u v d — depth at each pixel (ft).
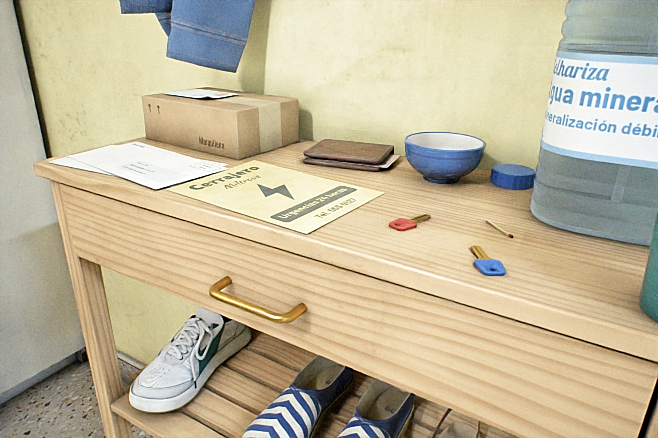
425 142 2.147
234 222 1.639
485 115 2.178
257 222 1.607
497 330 1.279
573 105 1.444
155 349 4.292
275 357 3.084
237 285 1.766
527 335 1.240
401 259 1.379
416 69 2.274
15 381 4.282
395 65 2.320
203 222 1.722
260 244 1.637
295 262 1.579
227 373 2.940
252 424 2.389
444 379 1.420
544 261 1.382
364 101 2.466
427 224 1.613
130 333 4.429
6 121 3.777
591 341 1.140
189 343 2.800
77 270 2.386
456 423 2.534
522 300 1.198
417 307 1.388
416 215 1.684
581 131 1.446
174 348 2.791
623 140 1.395
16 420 4.213
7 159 3.842
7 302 4.077
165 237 1.898
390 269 1.370
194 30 2.347
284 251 1.590
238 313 1.815
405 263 1.358
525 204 1.800
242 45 2.536
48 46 3.688
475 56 2.120
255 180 1.998
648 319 1.123
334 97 2.548
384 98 2.404
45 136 4.111
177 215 1.785
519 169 2.008
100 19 3.291
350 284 1.489
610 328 1.107
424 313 1.382
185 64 3.020
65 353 4.644
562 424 1.269
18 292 4.138
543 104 2.041
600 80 1.378
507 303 1.219
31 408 4.342
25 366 4.331
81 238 2.230
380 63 2.356
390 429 2.340
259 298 1.727
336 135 2.616
